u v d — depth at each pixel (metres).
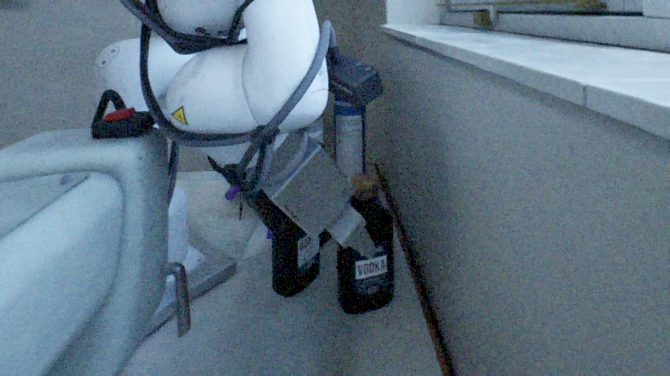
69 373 0.274
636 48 0.298
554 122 0.214
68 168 0.275
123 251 0.278
